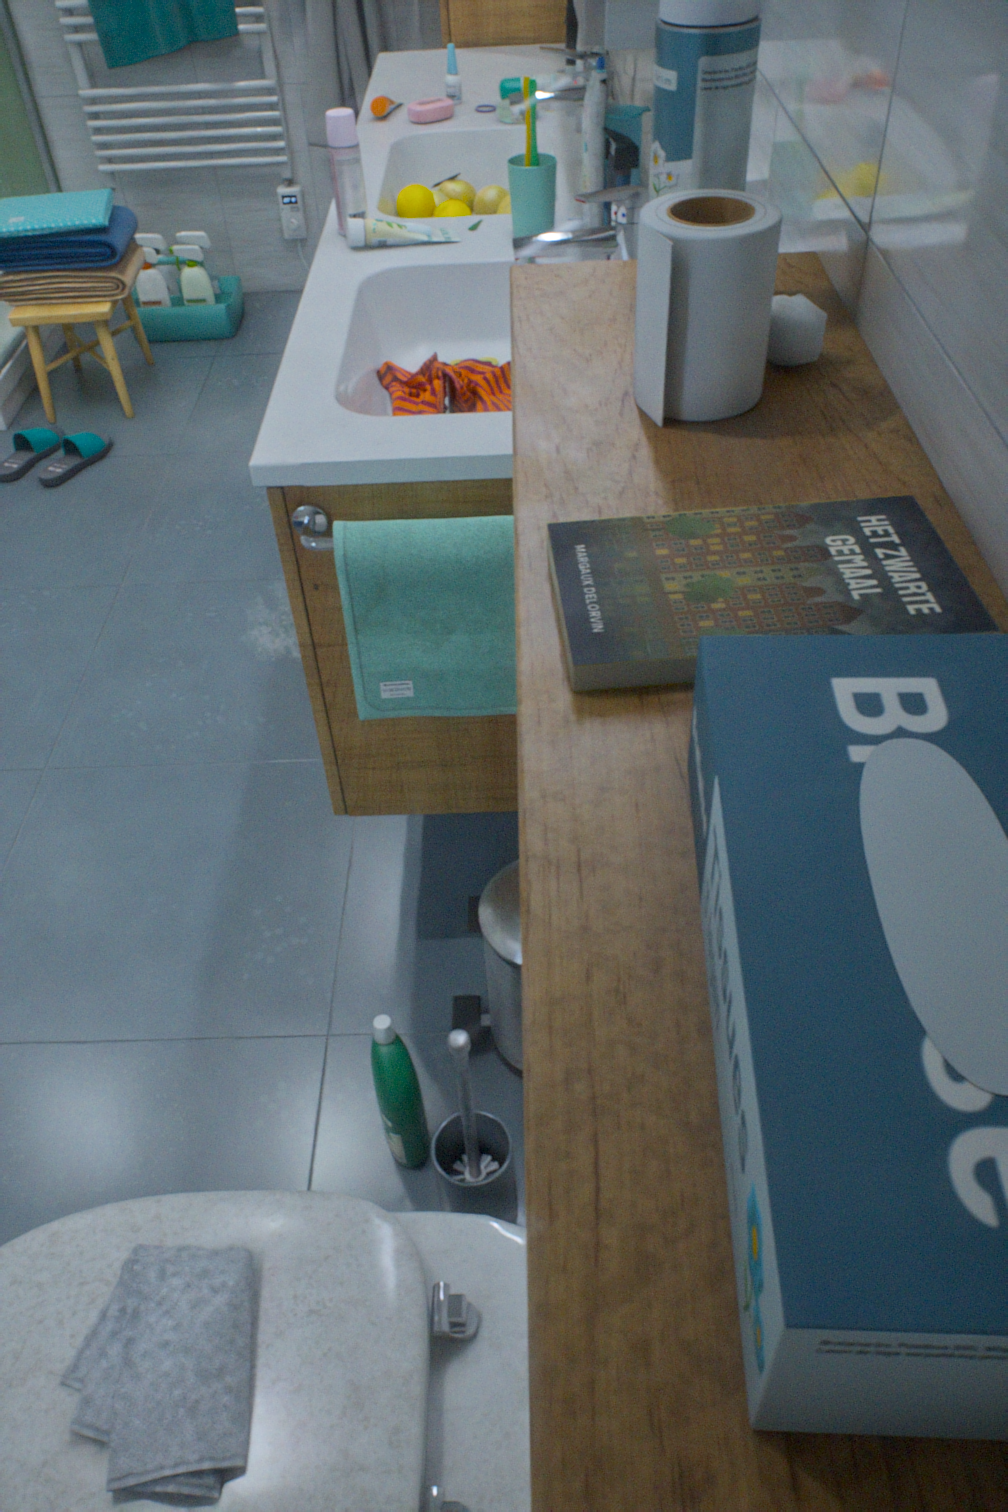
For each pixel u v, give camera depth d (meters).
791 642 0.383
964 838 0.316
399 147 2.048
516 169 1.579
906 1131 0.255
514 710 1.351
